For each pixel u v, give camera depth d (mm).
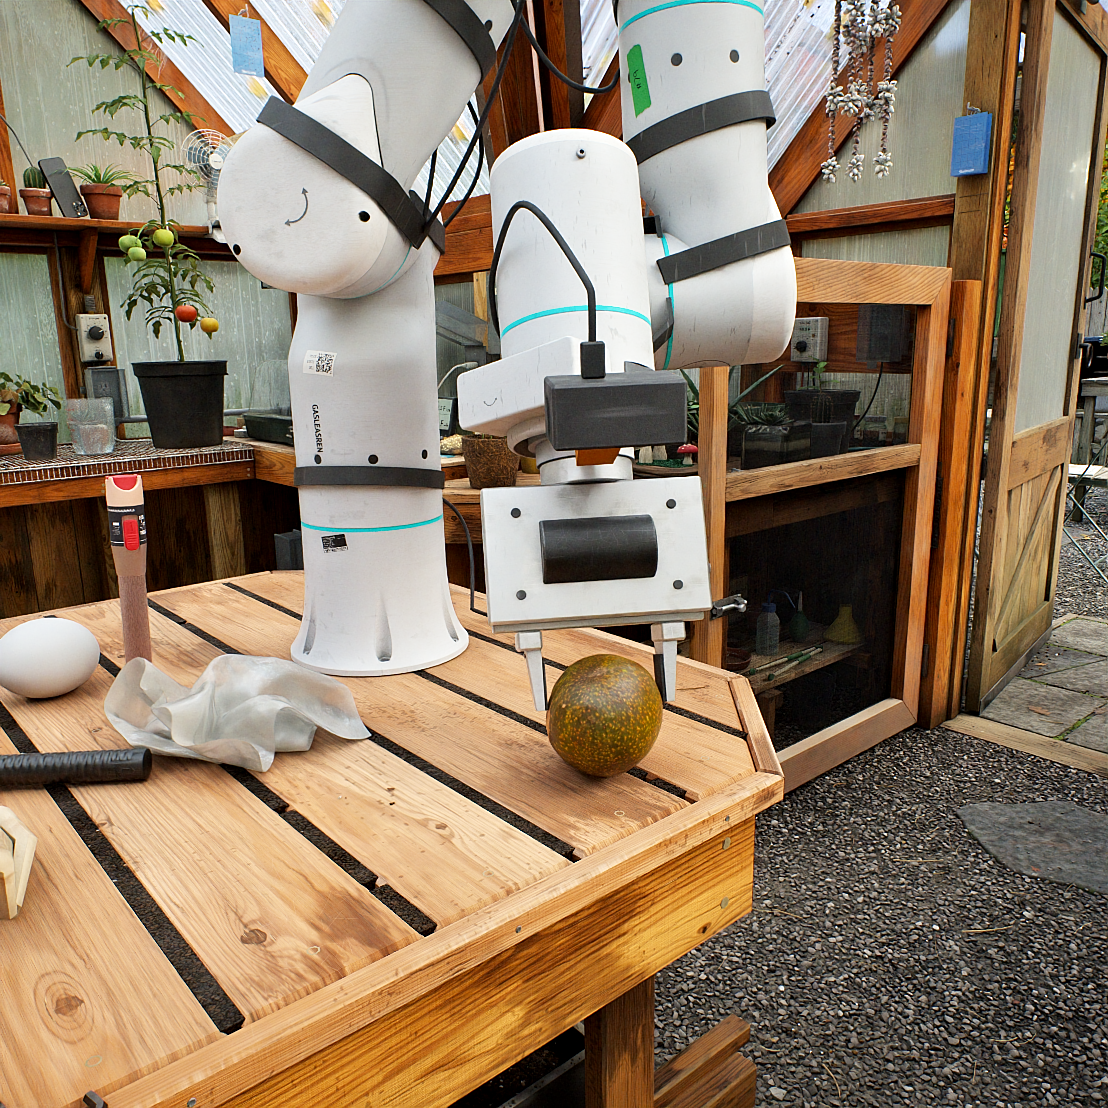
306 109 631
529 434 564
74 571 2937
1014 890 1837
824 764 2291
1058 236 2710
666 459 2101
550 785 580
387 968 413
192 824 541
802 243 2792
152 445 2906
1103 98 2847
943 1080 1378
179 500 3114
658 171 656
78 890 478
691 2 623
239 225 653
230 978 409
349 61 628
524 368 545
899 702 2496
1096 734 2521
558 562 548
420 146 660
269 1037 374
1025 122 2303
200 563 3196
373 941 432
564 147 566
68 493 2374
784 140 2731
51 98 2671
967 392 2393
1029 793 2217
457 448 2267
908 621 2455
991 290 2360
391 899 465
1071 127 2658
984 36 2248
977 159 2269
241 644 866
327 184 637
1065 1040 1452
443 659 801
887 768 2366
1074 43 2561
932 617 2512
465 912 455
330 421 745
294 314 3226
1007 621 2782
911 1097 1349
